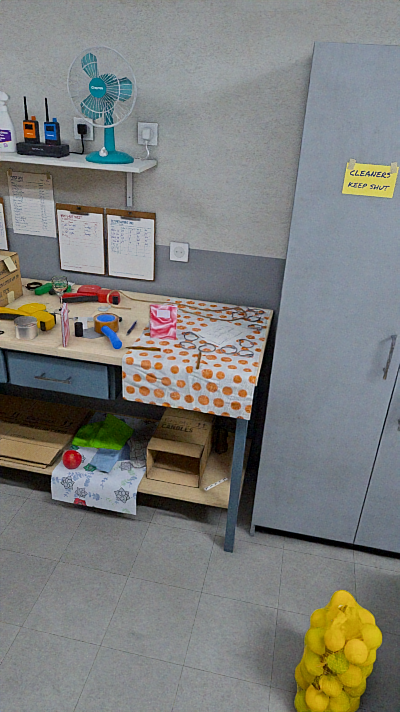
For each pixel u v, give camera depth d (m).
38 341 1.981
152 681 1.771
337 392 1.928
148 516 2.436
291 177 2.121
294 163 2.095
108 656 1.839
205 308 2.355
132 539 2.310
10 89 2.193
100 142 2.214
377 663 1.869
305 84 1.964
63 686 1.741
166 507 2.494
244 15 1.905
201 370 1.854
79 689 1.736
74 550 2.240
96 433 2.586
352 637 1.535
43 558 2.194
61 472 2.359
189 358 1.924
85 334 2.052
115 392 2.046
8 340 1.976
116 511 2.454
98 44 2.047
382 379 1.868
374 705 1.741
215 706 1.711
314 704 1.608
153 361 1.886
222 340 2.071
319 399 1.956
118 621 1.959
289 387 1.960
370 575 2.207
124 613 1.990
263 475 2.170
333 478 2.104
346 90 1.492
